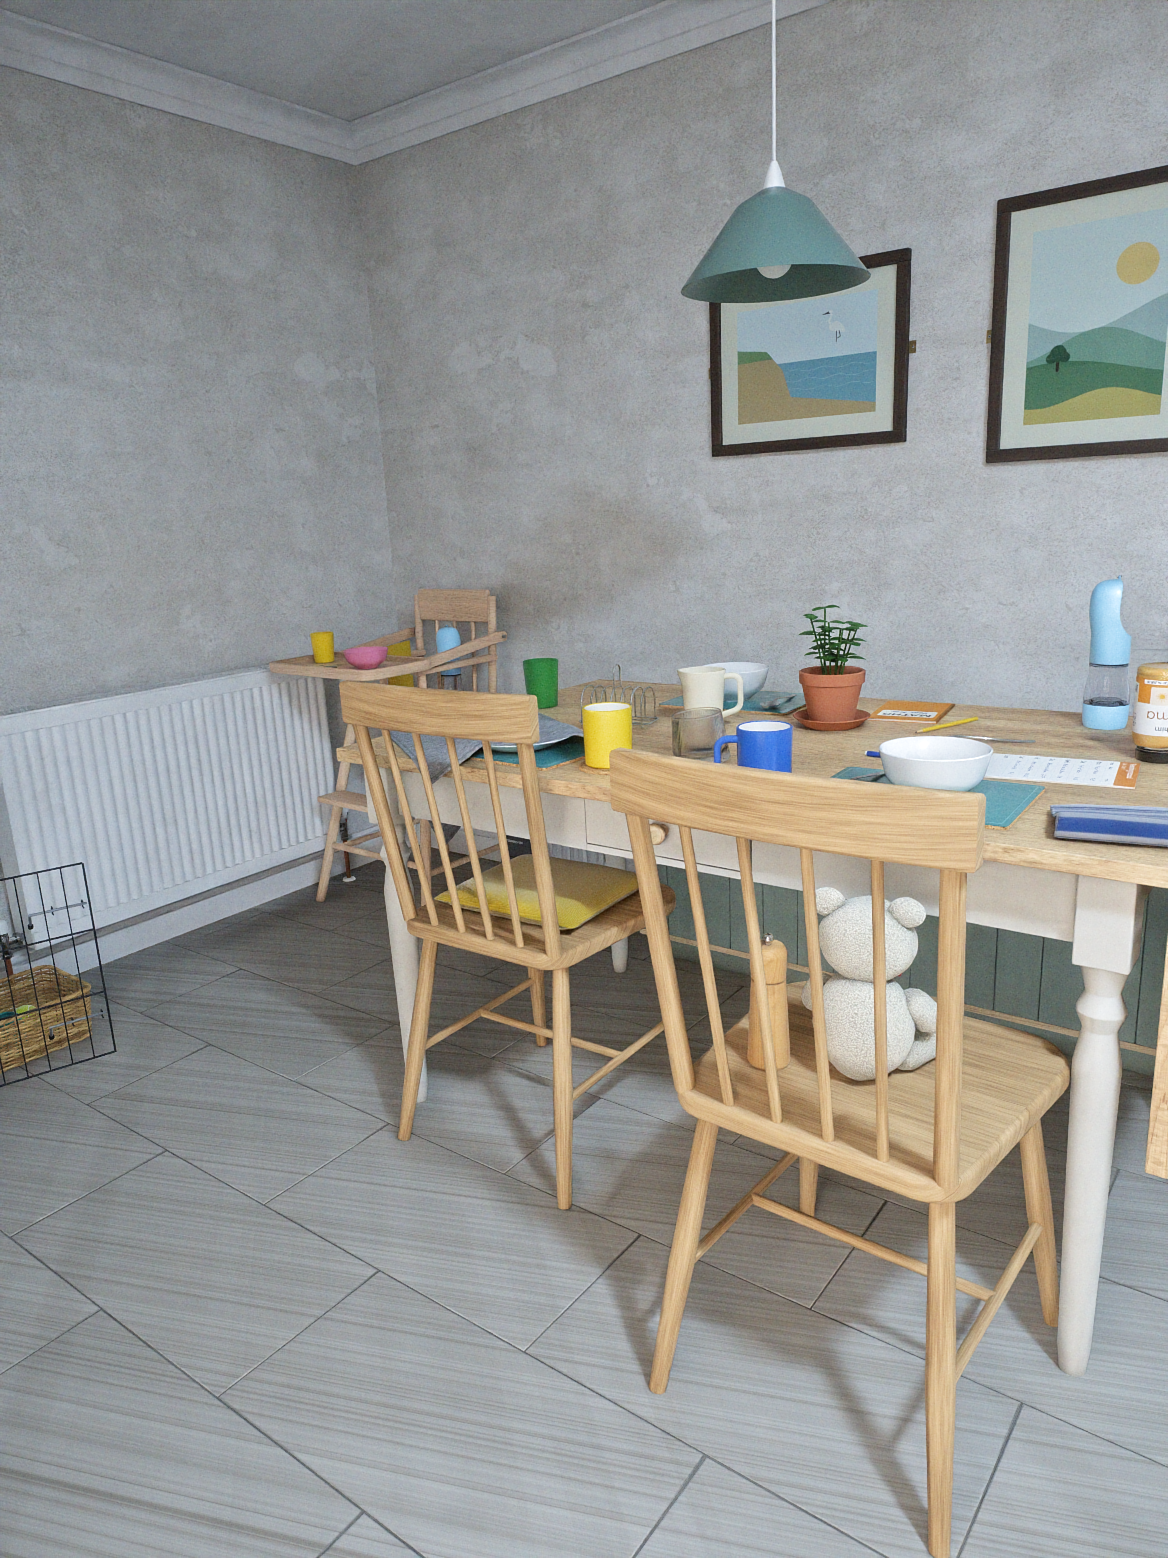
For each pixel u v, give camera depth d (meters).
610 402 2.975
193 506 3.023
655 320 2.833
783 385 2.650
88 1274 1.723
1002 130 2.244
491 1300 1.621
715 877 2.638
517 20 2.596
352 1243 1.765
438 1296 1.635
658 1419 1.395
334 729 3.526
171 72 2.765
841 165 2.456
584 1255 1.708
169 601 2.997
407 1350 1.532
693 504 2.890
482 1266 1.695
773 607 2.817
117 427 2.820
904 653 2.631
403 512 3.556
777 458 2.714
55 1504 1.317
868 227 2.452
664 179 2.726
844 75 2.408
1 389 2.579
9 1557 1.252
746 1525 1.246
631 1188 1.870
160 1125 2.143
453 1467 1.340
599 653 3.198
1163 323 2.142
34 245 2.602
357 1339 1.557
